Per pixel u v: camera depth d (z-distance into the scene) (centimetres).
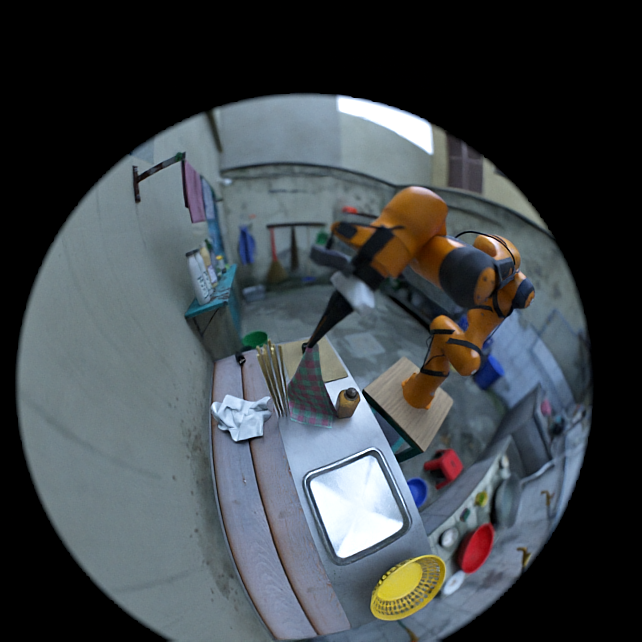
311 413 56.4
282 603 17.7
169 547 13.9
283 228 203.0
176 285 44.6
